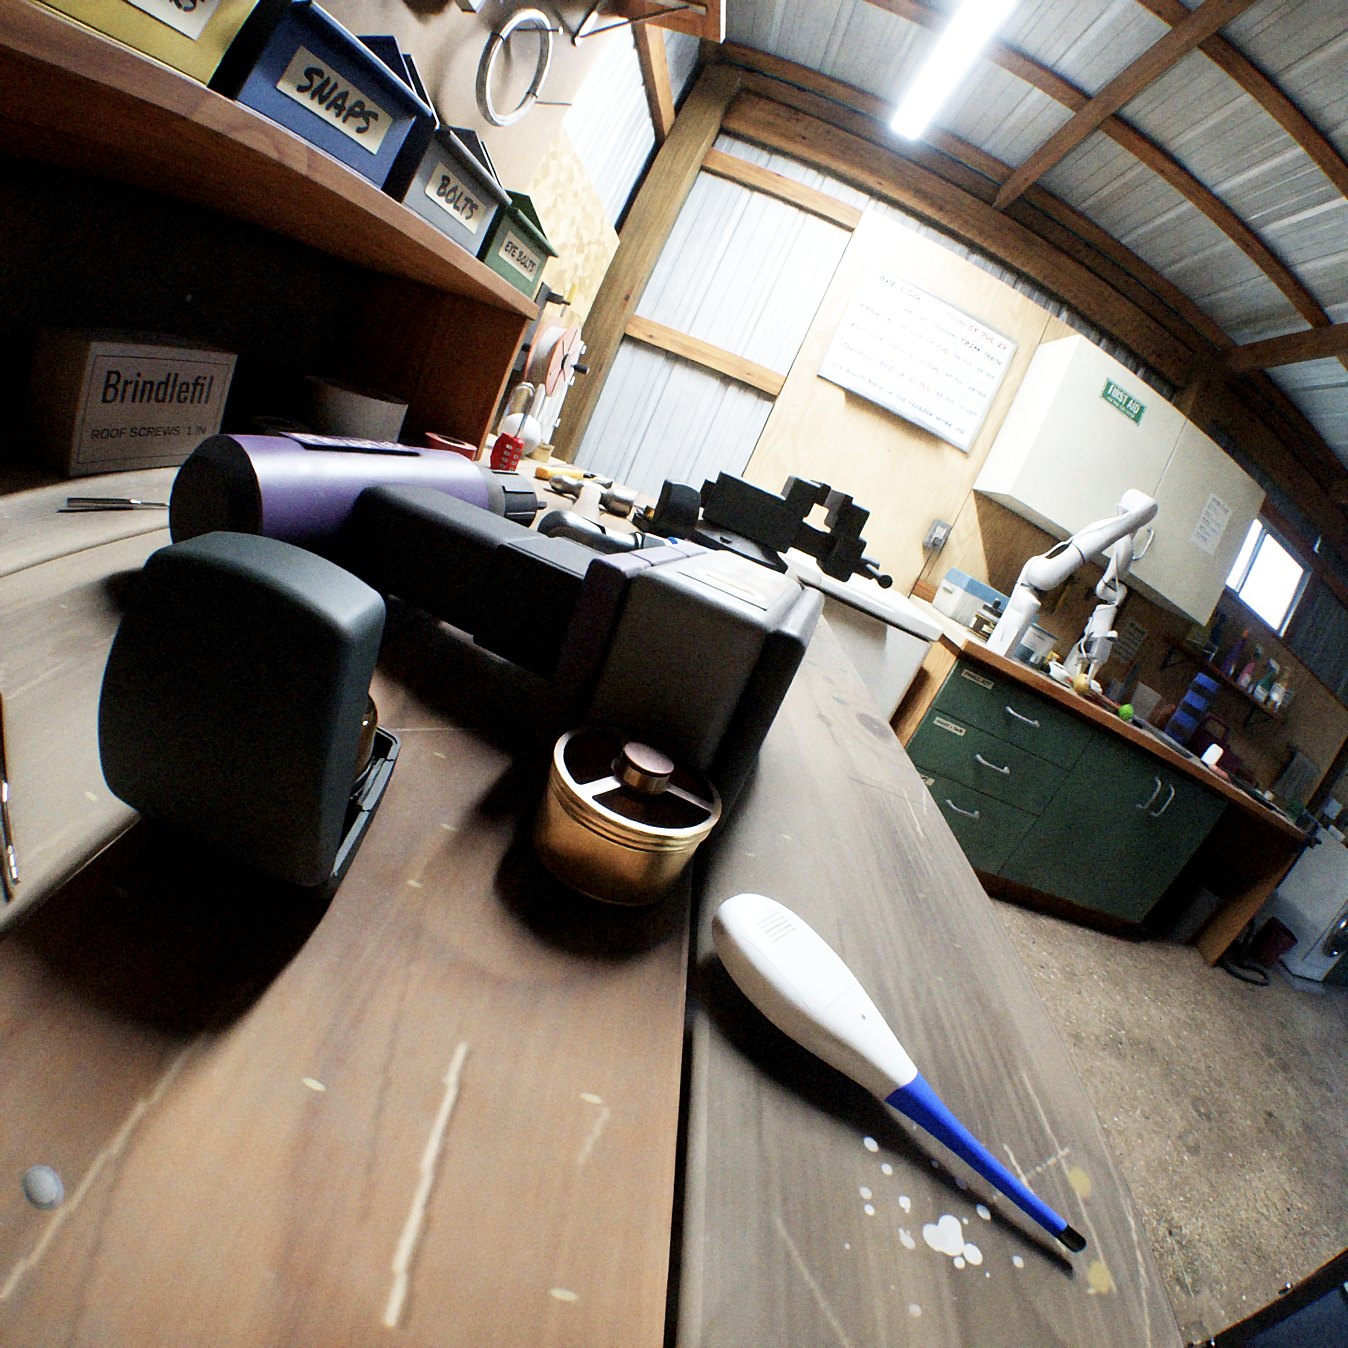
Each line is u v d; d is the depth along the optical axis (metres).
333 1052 0.088
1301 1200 0.891
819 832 0.238
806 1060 0.132
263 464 0.182
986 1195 0.105
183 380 0.266
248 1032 0.082
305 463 0.201
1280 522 2.225
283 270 0.475
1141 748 1.907
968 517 2.218
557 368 1.554
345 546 0.228
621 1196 0.086
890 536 2.261
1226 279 1.571
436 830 0.153
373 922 0.118
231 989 0.087
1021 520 2.208
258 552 0.091
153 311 0.344
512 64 0.586
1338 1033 2.069
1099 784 1.940
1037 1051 0.160
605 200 1.697
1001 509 2.198
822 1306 0.074
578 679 0.190
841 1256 0.086
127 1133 0.053
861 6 1.216
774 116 1.777
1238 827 2.515
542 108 0.735
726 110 1.756
